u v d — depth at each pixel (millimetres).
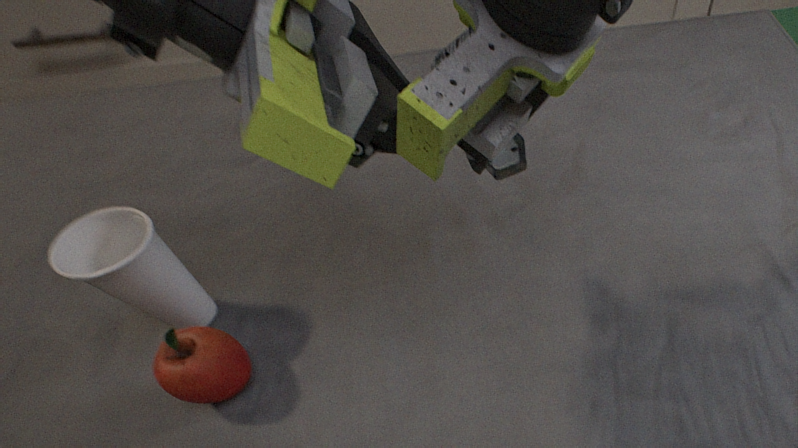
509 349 387
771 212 454
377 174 490
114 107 553
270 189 482
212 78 577
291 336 397
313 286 422
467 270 427
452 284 420
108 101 559
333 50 230
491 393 369
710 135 509
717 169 484
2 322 410
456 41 202
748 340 387
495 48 195
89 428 361
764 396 363
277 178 490
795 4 738
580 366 378
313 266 433
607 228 448
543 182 479
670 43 594
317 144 165
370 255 438
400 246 442
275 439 354
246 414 364
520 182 480
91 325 407
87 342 398
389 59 248
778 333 390
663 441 348
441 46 717
